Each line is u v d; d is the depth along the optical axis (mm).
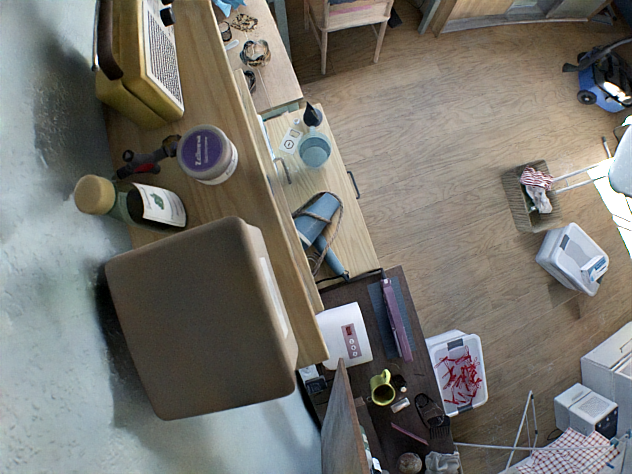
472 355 1599
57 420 174
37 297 204
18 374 157
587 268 1548
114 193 231
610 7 1853
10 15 190
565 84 1876
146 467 245
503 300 1844
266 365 272
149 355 272
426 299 1845
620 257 1847
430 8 1605
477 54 1879
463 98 1871
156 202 303
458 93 1872
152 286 273
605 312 1839
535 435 1821
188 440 338
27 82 231
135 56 266
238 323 272
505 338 1838
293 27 1883
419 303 1845
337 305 1088
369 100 1871
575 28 1889
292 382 270
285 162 1059
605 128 1869
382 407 1080
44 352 191
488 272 1848
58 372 198
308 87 1873
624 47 1888
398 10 1887
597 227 1853
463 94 1872
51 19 273
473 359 1598
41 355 187
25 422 144
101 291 295
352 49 1879
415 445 1076
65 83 304
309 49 1879
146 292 273
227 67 388
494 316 1842
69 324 232
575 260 1613
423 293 1846
